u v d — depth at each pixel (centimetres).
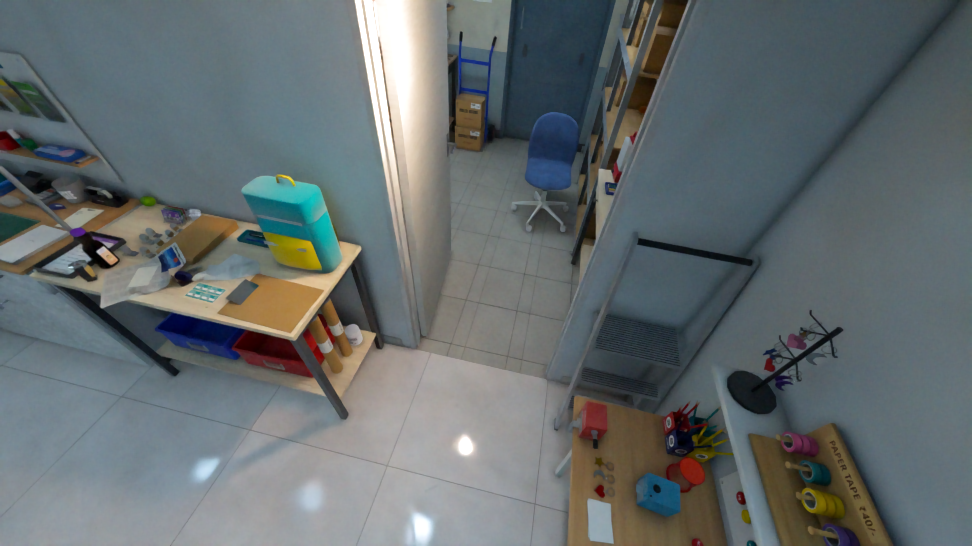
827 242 94.5
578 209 339.1
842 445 76.5
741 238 124.2
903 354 70.8
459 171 393.0
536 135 307.8
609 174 235.8
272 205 129.0
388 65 117.3
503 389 217.0
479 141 418.7
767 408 95.9
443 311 255.1
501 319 254.3
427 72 157.2
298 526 162.1
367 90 113.8
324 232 141.7
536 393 216.9
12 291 161.1
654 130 104.5
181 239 155.8
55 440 178.3
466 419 202.4
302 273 152.7
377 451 186.8
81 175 174.6
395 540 161.4
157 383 202.4
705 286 143.1
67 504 160.9
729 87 93.1
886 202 80.6
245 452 181.4
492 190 371.6
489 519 169.9
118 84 131.9
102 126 148.5
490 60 376.0
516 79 410.1
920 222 72.7
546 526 169.8
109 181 173.4
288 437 188.1
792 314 101.4
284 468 177.9
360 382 212.7
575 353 196.8
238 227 169.2
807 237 101.7
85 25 117.8
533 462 189.3
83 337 188.1
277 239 139.6
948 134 70.8
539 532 168.0
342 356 202.1
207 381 205.5
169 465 174.7
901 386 70.0
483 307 260.7
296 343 138.4
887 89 86.1
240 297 139.8
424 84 154.8
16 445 175.4
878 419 73.0
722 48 87.6
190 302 137.6
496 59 394.5
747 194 112.5
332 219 160.1
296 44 108.1
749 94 93.2
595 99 402.8
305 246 139.1
